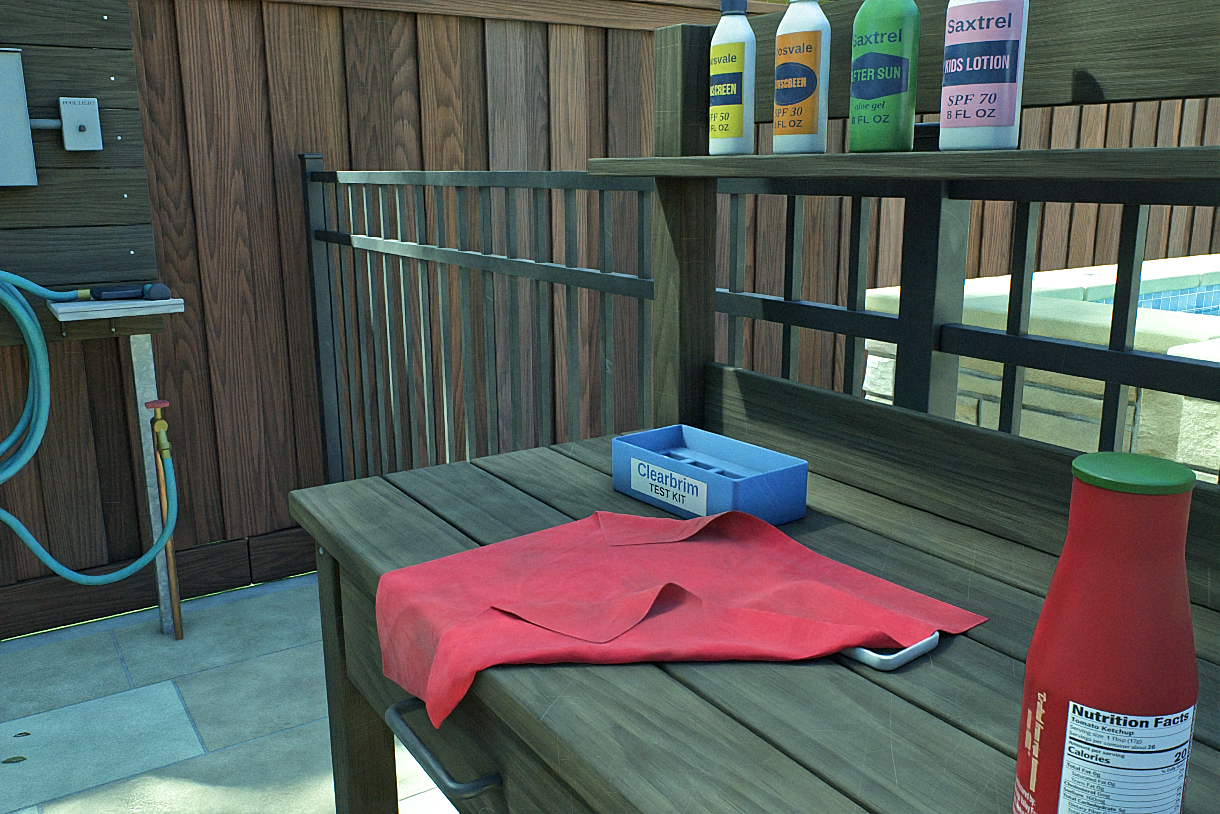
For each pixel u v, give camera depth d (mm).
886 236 4380
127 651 2699
